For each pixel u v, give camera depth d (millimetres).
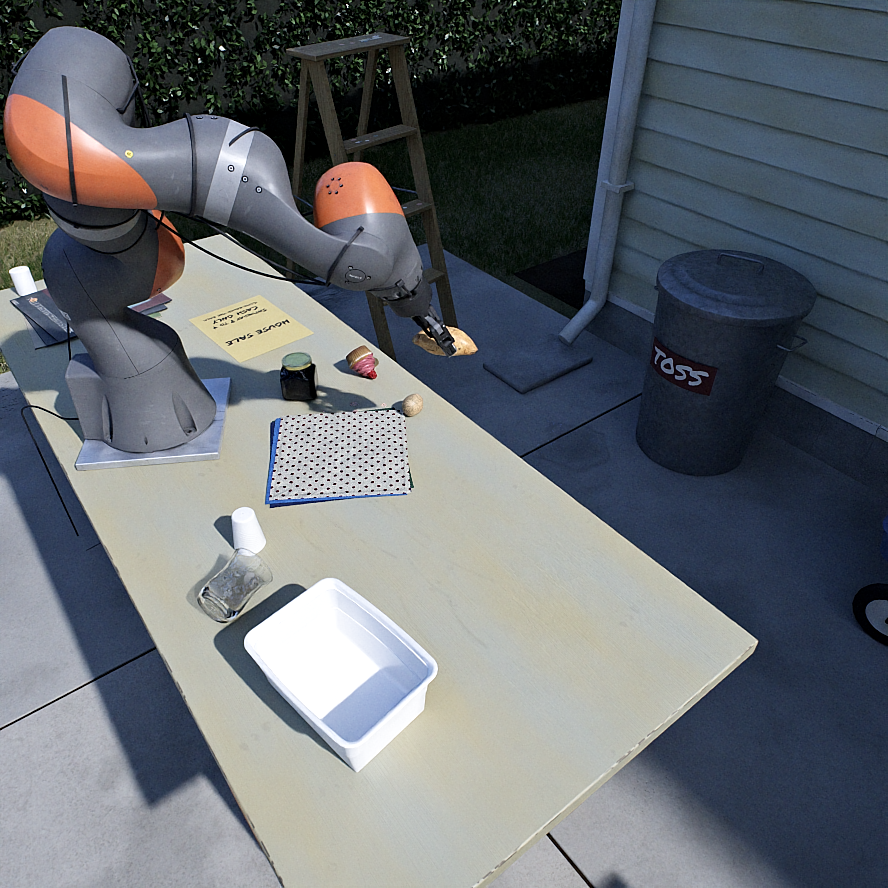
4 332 1841
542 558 1246
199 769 1719
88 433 1459
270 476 1406
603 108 6327
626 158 2729
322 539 1280
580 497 2463
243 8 4469
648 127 2671
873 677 1920
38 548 2272
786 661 1958
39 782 1693
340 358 1749
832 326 2399
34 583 2162
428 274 3151
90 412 1437
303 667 1074
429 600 1174
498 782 942
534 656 1092
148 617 1146
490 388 2974
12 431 2740
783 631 2034
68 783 1692
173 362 1403
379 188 997
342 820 904
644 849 1582
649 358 2488
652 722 1008
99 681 1903
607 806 1654
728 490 2493
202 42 4368
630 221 2917
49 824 1619
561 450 2661
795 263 2422
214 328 1859
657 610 1160
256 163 933
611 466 2591
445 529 1300
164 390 1405
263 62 4676
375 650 1065
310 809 914
